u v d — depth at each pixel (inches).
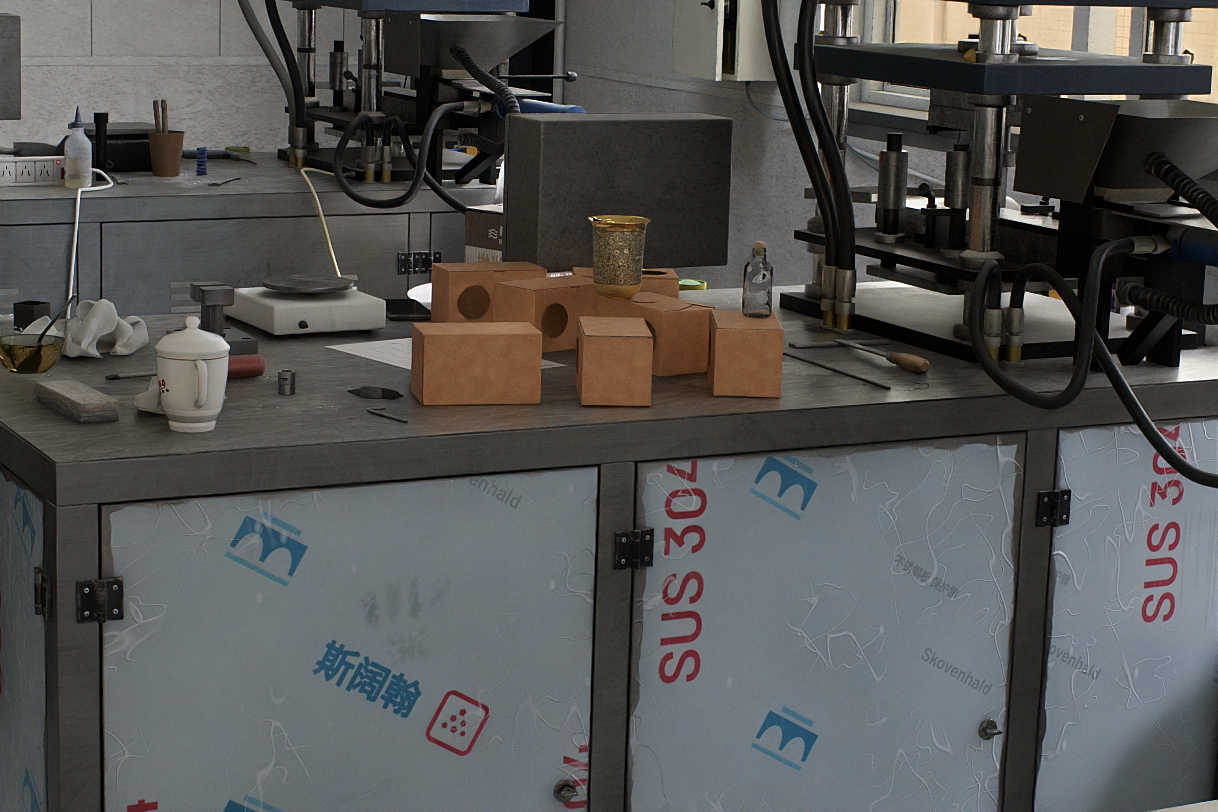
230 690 120.49
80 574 116.08
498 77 226.44
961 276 148.40
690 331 140.33
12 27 227.98
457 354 129.77
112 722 118.06
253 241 221.21
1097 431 141.56
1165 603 146.12
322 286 149.72
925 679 139.19
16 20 228.03
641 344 130.59
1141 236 140.93
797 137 155.63
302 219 222.91
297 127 239.70
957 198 152.37
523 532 126.15
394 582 123.41
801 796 136.79
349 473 121.30
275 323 147.24
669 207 159.85
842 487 134.39
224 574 119.29
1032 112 144.25
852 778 138.13
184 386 120.70
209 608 119.25
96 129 225.31
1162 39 151.84
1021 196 229.95
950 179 152.40
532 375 130.86
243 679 120.69
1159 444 138.60
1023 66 145.71
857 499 134.96
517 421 126.69
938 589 138.48
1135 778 147.50
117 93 297.92
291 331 147.79
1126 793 147.39
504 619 126.55
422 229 228.30
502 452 124.84
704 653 132.31
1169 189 146.27
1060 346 150.02
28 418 123.68
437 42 224.20
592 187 157.13
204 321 144.58
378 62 231.88
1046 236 149.10
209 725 120.32
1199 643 147.88
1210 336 155.94
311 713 122.64
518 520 125.90
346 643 122.82
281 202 221.74
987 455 138.37
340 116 238.86
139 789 119.27
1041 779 144.25
